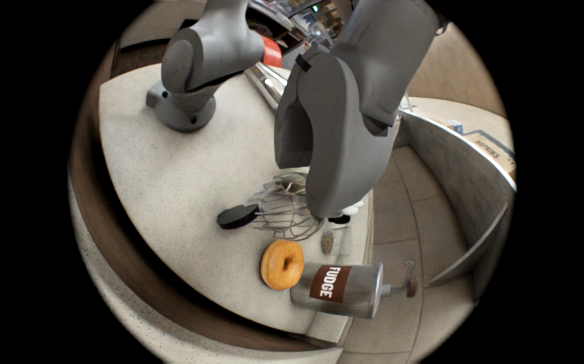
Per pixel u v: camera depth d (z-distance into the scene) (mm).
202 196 167
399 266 306
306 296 221
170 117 127
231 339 72
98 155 57
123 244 56
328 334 208
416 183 555
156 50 486
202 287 125
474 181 149
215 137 199
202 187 170
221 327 92
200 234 151
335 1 2798
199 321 71
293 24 1319
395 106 77
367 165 91
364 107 68
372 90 61
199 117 162
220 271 155
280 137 128
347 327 217
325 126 77
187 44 51
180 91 84
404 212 475
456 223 244
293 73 94
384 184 710
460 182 236
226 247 176
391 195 607
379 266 200
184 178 150
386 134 97
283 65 1796
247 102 268
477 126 374
